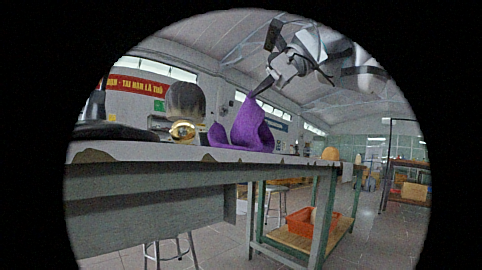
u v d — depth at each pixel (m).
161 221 0.285
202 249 1.288
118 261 1.026
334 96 9.520
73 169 0.140
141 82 4.140
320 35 0.342
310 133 12.469
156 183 0.210
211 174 0.272
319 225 0.774
